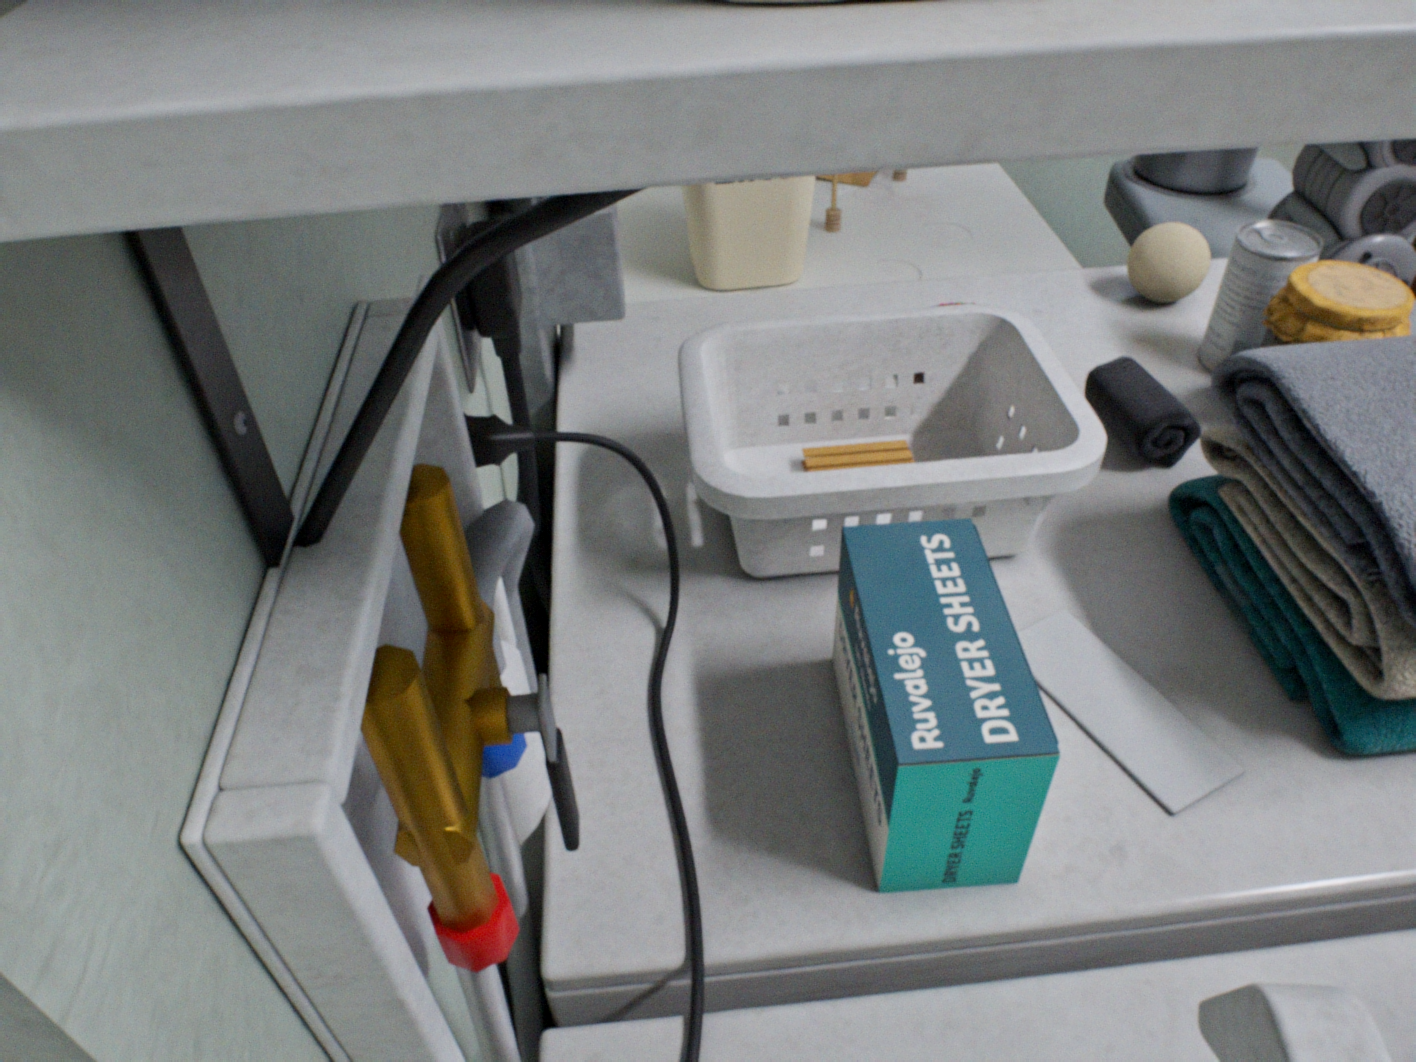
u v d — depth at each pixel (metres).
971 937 0.524
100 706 0.212
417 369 0.388
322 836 0.241
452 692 0.380
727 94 0.150
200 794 0.245
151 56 0.163
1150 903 0.528
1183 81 0.154
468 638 0.402
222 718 0.263
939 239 1.248
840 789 0.588
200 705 0.257
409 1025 0.308
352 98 0.146
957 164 0.161
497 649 0.509
